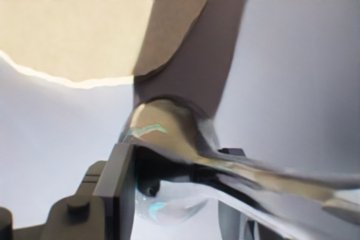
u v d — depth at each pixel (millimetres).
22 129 153
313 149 183
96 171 107
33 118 154
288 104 180
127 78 155
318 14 186
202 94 171
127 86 163
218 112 172
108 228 80
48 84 156
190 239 167
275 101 179
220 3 174
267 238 69
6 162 151
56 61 148
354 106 189
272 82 179
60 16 149
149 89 165
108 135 161
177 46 159
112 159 104
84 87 157
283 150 179
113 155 106
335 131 186
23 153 153
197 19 170
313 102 184
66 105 157
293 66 182
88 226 70
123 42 154
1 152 151
